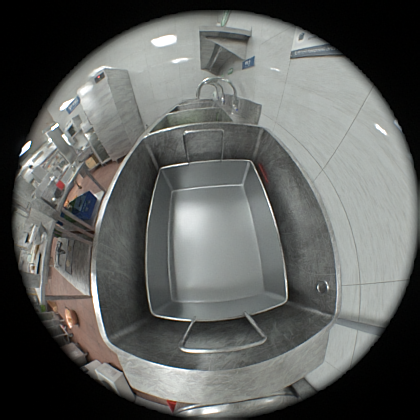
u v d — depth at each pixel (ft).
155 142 1.204
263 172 1.498
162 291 1.060
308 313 0.456
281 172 1.063
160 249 1.308
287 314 0.621
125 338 0.249
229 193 1.963
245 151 1.557
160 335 0.461
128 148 4.786
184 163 1.520
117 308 0.407
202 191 1.992
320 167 0.622
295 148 0.883
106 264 0.497
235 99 1.578
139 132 5.123
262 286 1.298
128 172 0.888
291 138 0.882
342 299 0.271
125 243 0.809
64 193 1.124
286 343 0.252
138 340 0.295
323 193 0.654
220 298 1.251
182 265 1.453
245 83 1.186
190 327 0.506
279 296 0.880
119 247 0.709
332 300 0.305
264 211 1.348
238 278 1.370
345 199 0.414
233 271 1.416
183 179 1.807
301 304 0.631
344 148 0.300
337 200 0.500
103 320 0.216
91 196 2.890
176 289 1.282
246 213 1.798
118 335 0.233
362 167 0.202
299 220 0.867
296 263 0.877
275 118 0.996
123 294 0.557
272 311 0.812
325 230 0.540
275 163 1.140
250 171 1.639
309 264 0.683
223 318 0.716
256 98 1.163
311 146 0.644
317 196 0.629
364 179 0.210
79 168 1.659
